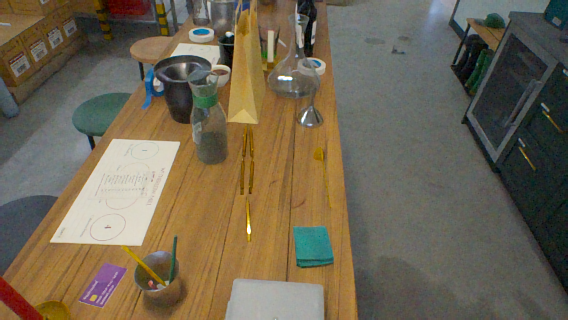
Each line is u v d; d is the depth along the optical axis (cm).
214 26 156.4
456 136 274.8
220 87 125.9
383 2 509.6
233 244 77.0
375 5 498.3
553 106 187.4
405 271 184.6
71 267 71.3
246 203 84.7
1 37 269.8
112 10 379.6
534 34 203.4
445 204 221.0
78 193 86.0
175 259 64.3
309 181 92.5
